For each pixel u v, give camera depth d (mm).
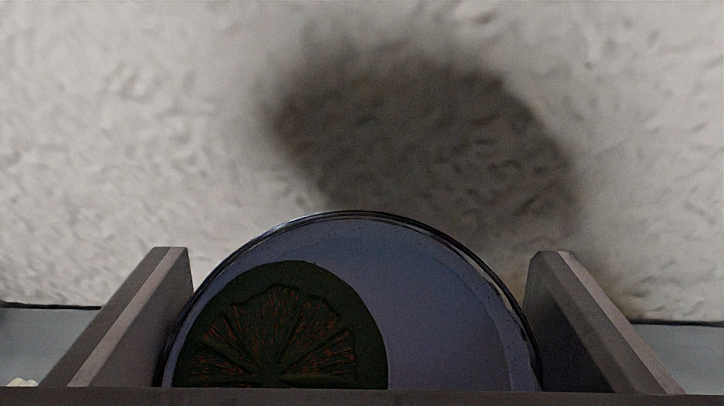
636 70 248
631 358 92
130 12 244
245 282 121
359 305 124
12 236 350
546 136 275
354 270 126
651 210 304
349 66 255
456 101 264
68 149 299
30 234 348
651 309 363
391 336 124
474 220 317
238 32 247
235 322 118
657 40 238
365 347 122
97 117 283
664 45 240
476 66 251
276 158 295
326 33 245
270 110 274
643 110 262
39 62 263
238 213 325
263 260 122
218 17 243
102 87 271
